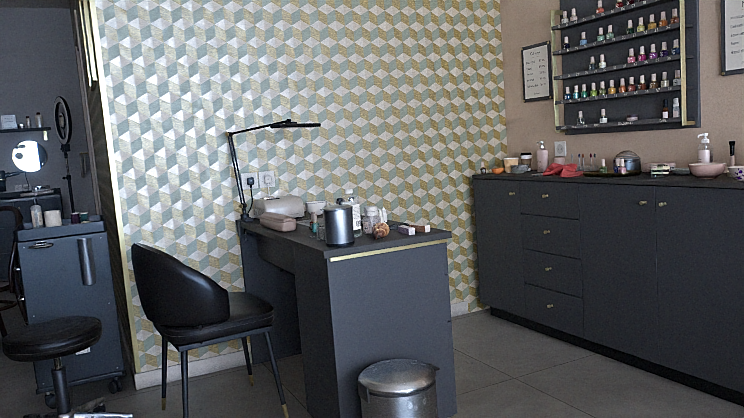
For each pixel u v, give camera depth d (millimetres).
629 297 2661
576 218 2889
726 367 2288
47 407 2817
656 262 2515
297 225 2702
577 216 2882
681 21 2560
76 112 6256
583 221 2851
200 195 3019
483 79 3712
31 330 2330
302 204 2972
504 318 3587
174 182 2960
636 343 2656
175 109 2939
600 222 2759
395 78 3449
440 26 3554
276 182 3185
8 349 2220
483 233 3573
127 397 2862
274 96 3149
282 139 3183
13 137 6027
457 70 3626
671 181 2400
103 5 2771
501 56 3759
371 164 3419
